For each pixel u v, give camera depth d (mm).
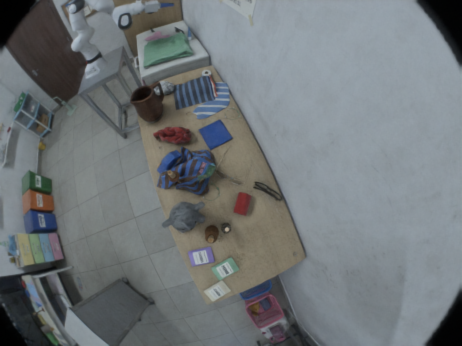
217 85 792
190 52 763
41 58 590
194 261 594
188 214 509
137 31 855
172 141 680
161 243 1390
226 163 705
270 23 294
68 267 1085
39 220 938
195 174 645
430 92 58
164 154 693
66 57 971
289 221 672
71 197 1369
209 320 1238
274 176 732
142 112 612
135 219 1414
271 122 568
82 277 1166
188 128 728
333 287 473
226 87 794
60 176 1399
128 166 1519
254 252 633
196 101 759
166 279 1312
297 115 413
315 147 397
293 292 1050
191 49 785
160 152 693
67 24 521
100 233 1335
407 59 70
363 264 301
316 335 744
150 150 692
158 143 702
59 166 1424
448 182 60
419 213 130
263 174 708
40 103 1129
